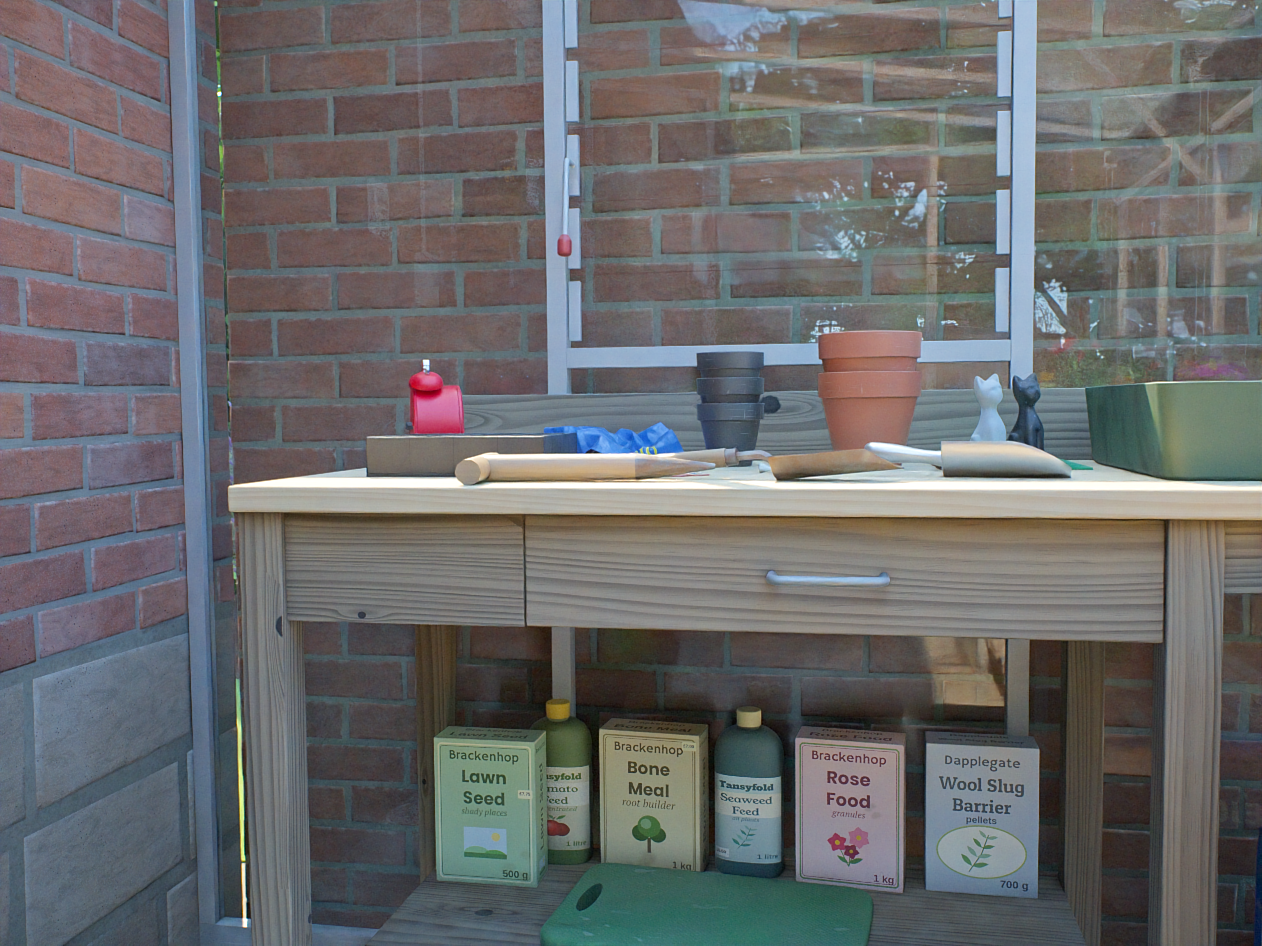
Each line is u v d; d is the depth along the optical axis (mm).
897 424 1434
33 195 1549
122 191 1743
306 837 1314
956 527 1125
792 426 1671
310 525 1255
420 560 1234
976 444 1226
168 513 1856
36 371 1557
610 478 1244
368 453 1373
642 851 1684
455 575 1227
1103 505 1073
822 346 1457
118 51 1729
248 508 1236
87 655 1667
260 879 1282
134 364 1769
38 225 1564
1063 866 1615
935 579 1132
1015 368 1642
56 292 1594
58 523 1600
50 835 1589
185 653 1910
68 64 1623
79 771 1645
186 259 1871
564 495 1169
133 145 1770
